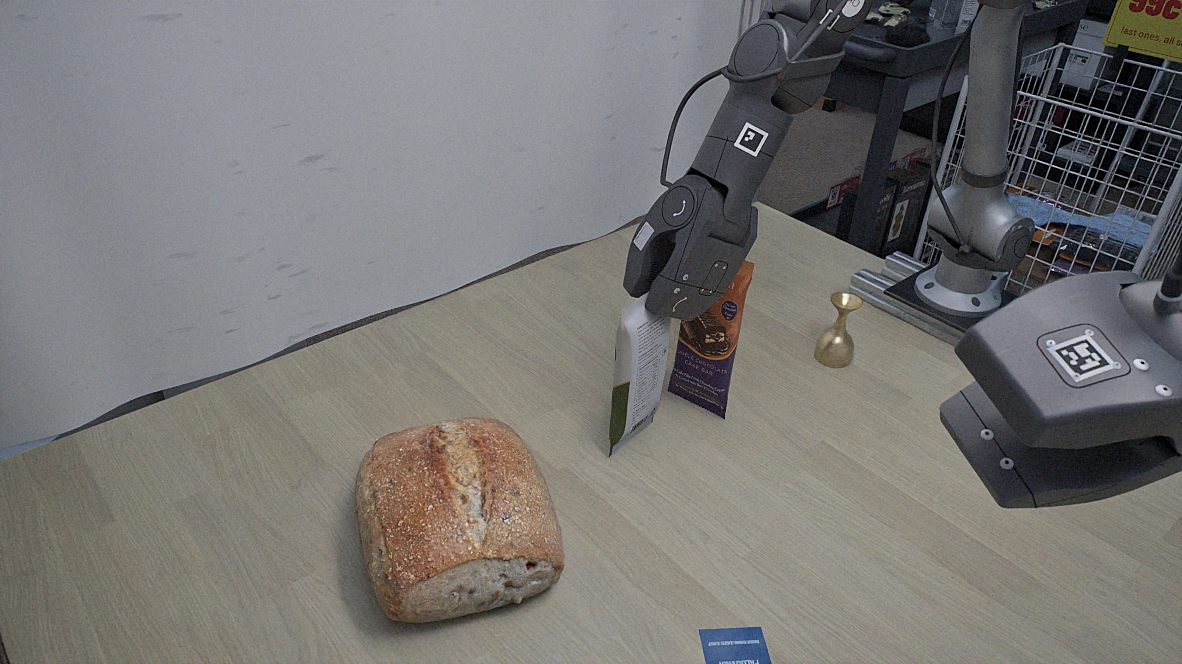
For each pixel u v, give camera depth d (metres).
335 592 0.728
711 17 1.238
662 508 0.823
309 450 0.873
